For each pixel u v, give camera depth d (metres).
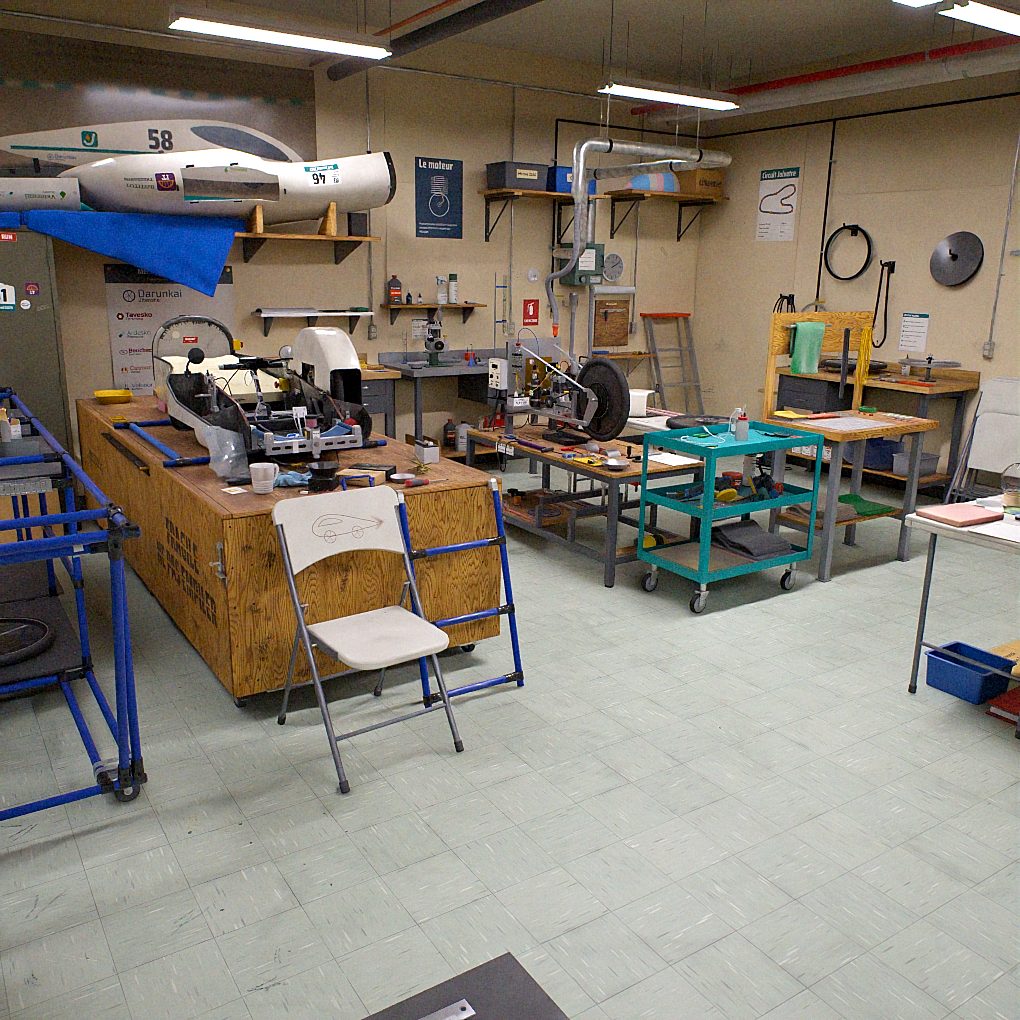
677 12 6.084
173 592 3.970
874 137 7.052
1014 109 6.165
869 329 5.424
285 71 6.308
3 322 5.273
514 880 2.553
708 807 2.917
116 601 2.451
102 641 4.094
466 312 7.456
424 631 3.111
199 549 3.488
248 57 6.170
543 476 6.357
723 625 4.410
